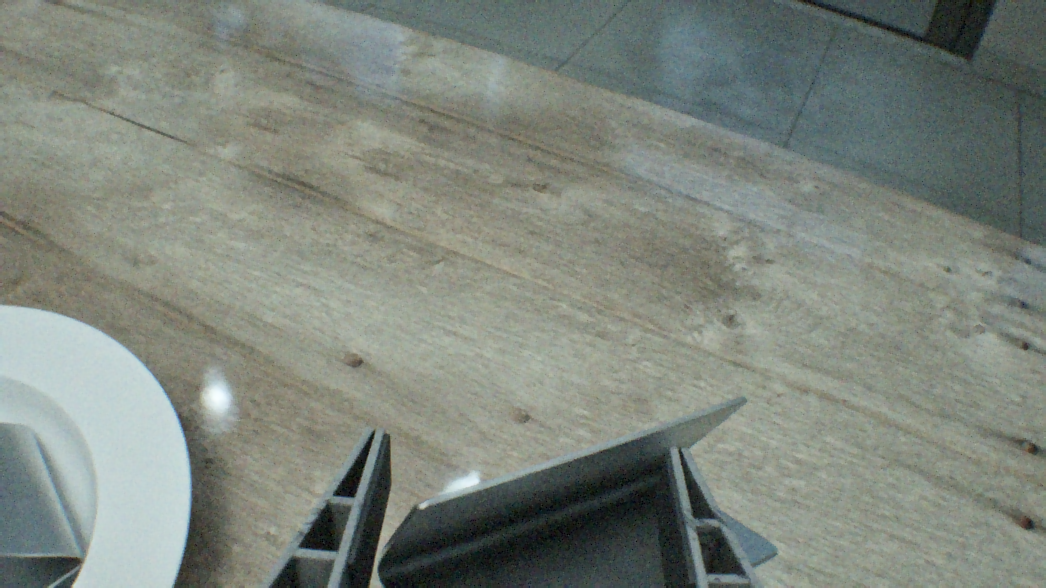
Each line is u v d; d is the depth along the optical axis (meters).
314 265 0.448
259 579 0.318
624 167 0.537
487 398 0.395
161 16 0.640
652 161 0.545
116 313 0.410
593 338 0.428
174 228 0.460
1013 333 0.459
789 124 2.073
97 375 0.338
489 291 0.446
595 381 0.408
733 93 2.151
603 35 2.318
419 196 0.498
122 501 0.299
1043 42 2.288
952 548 0.353
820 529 0.357
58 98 0.546
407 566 0.179
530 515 0.194
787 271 0.479
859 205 0.534
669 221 0.502
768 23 2.497
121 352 0.346
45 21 0.626
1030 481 0.383
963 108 2.257
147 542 0.286
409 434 0.376
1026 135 2.195
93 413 0.326
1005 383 0.430
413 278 0.448
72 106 0.540
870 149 2.032
